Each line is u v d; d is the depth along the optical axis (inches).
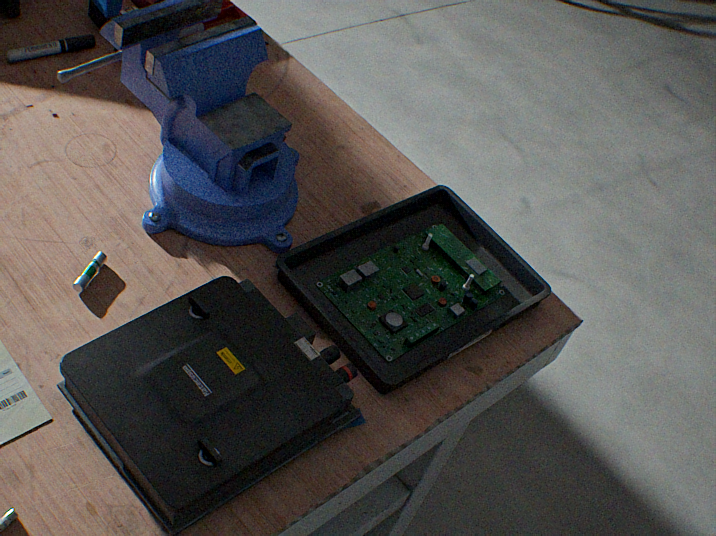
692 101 122.35
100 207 42.34
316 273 42.94
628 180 107.56
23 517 32.86
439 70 111.06
